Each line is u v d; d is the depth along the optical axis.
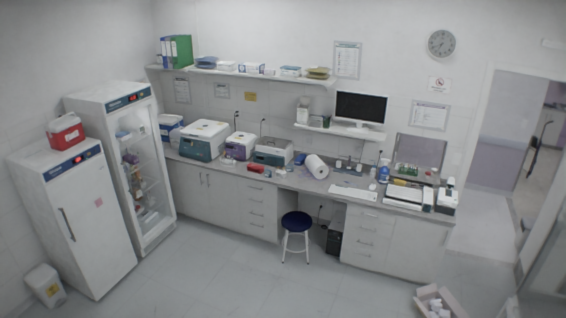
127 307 2.843
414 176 3.047
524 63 2.306
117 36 3.257
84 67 2.975
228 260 3.423
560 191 2.401
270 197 3.266
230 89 3.631
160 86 4.035
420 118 2.895
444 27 2.475
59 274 2.981
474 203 4.217
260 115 3.620
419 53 2.656
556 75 2.210
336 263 3.363
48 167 2.193
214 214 3.745
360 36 2.806
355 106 2.984
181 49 3.417
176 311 2.832
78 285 2.839
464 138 2.797
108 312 2.776
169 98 4.073
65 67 2.781
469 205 4.182
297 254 3.495
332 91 3.149
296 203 3.906
